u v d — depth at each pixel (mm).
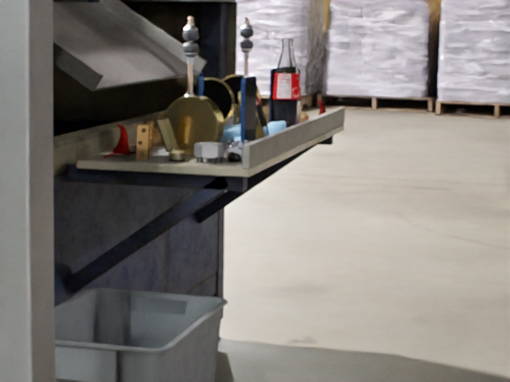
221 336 3389
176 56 2979
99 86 2365
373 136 8756
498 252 4636
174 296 2182
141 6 3323
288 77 2611
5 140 989
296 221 5230
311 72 11164
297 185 6284
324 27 12296
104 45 2667
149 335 2198
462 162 7360
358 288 4001
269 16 10821
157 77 2689
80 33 2639
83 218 2376
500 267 4365
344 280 4115
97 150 2433
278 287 3995
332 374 3055
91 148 2402
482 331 3488
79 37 2604
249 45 2981
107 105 3385
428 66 11590
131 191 2628
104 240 2490
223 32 3229
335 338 3390
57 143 2244
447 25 10492
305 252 4573
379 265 4365
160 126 2316
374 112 10778
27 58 975
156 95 3347
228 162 2242
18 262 1000
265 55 10777
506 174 6857
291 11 10687
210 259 3236
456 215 5456
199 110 2308
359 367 3119
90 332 2195
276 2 10691
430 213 5497
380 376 3045
